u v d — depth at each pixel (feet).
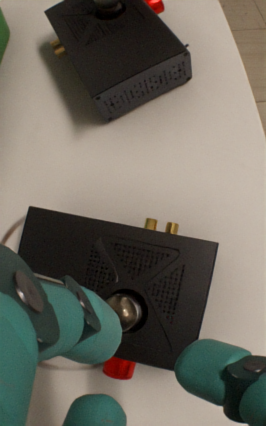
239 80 0.824
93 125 0.875
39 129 0.906
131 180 0.824
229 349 0.323
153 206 0.801
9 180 0.892
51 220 0.690
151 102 0.857
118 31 0.763
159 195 0.803
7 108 0.948
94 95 0.733
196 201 0.784
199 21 0.887
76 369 0.757
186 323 0.600
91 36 0.775
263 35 3.476
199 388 0.313
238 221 0.756
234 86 0.824
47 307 0.178
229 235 0.754
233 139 0.796
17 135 0.918
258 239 0.740
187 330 0.597
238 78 0.826
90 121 0.879
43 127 0.905
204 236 0.765
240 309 0.717
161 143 0.828
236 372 0.284
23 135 0.913
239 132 0.797
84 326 0.249
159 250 0.640
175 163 0.812
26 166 0.890
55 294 0.207
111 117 0.843
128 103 0.818
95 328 0.257
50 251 0.677
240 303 0.719
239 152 0.787
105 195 0.829
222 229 0.760
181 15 0.903
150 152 0.829
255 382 0.264
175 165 0.811
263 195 0.756
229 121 0.807
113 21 0.774
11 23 1.042
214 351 0.326
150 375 0.723
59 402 0.746
